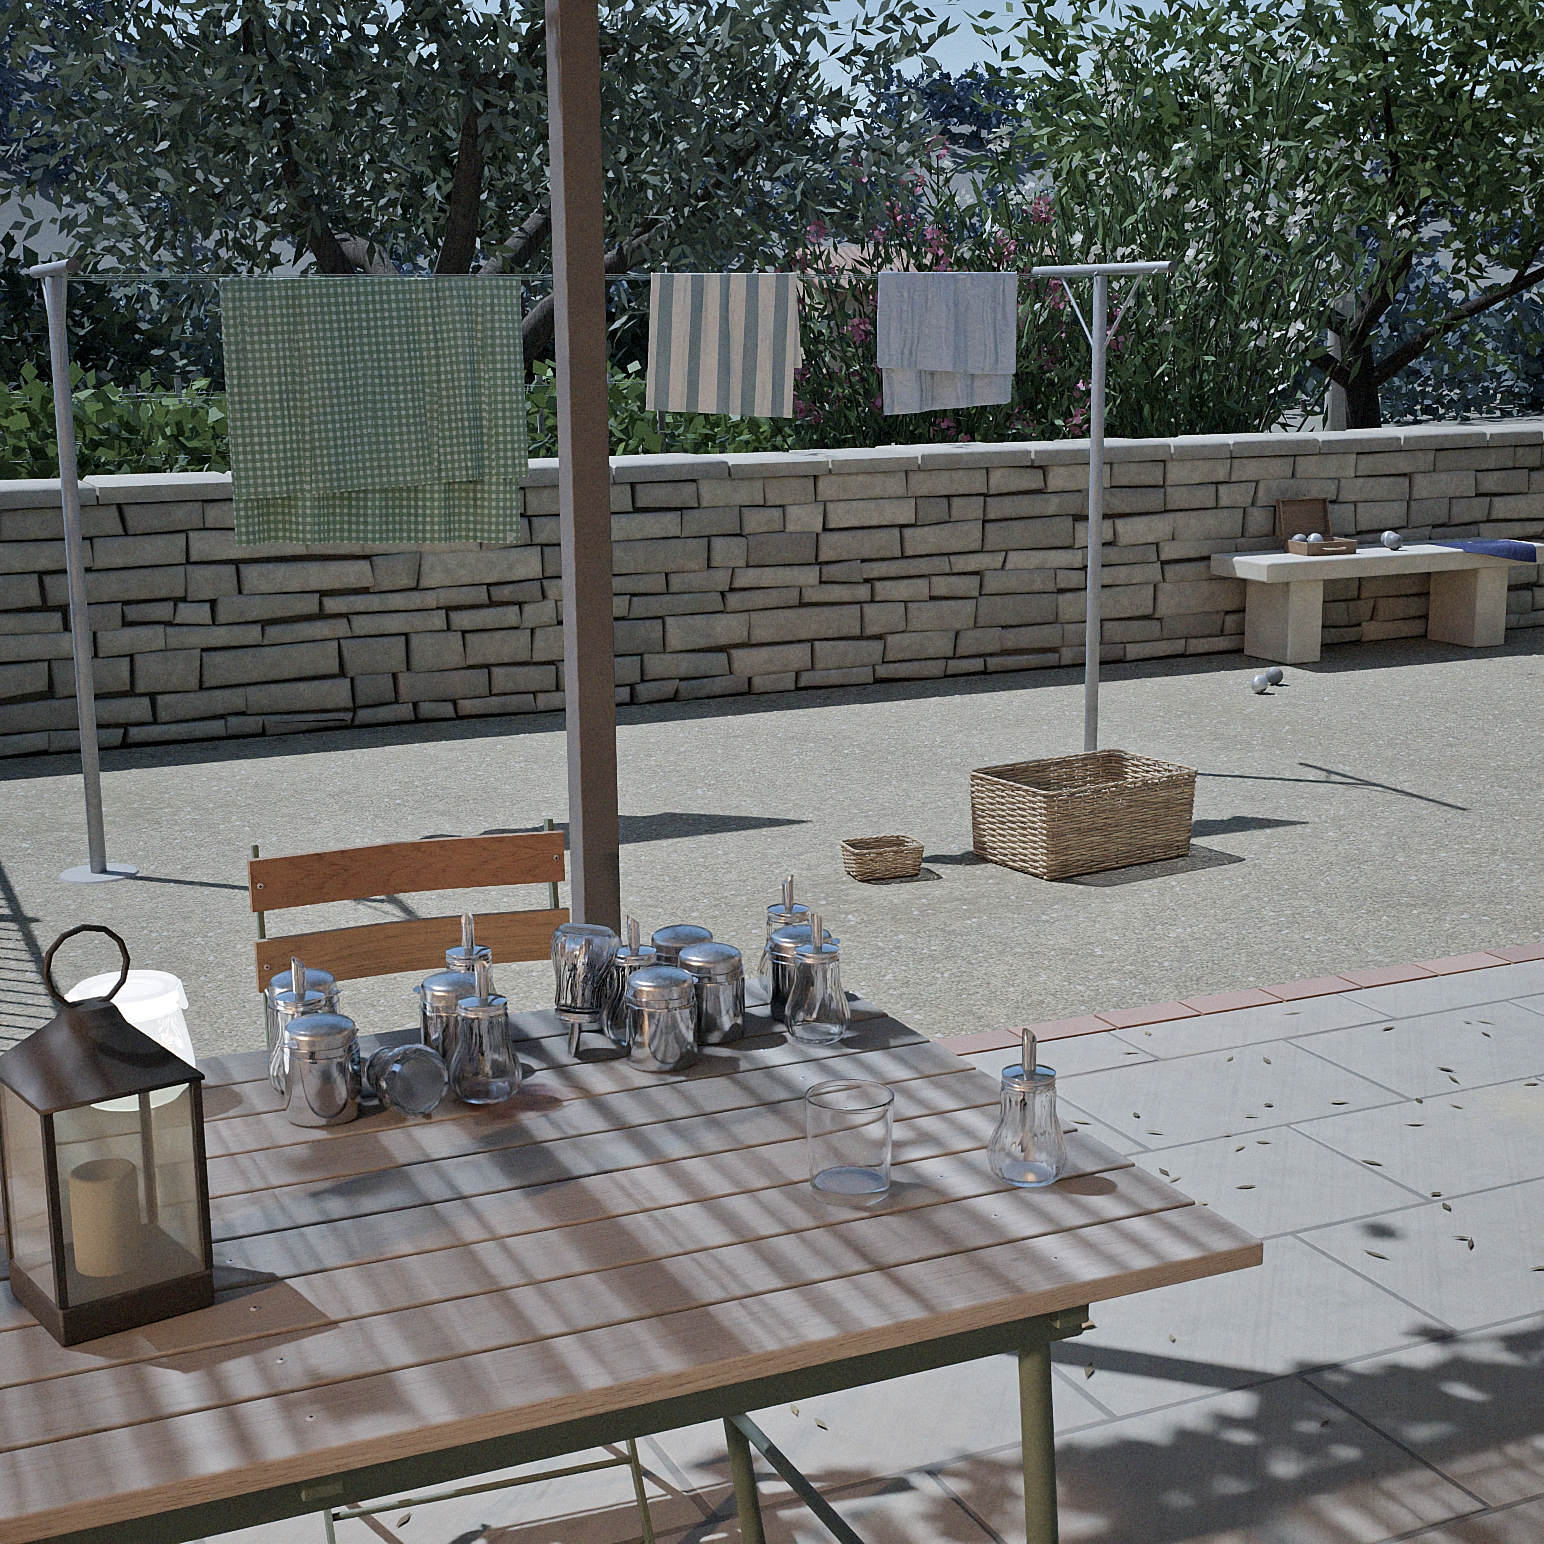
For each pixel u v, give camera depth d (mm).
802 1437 3016
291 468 6451
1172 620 9718
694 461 8627
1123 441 9584
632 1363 1645
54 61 9889
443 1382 1618
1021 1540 2759
